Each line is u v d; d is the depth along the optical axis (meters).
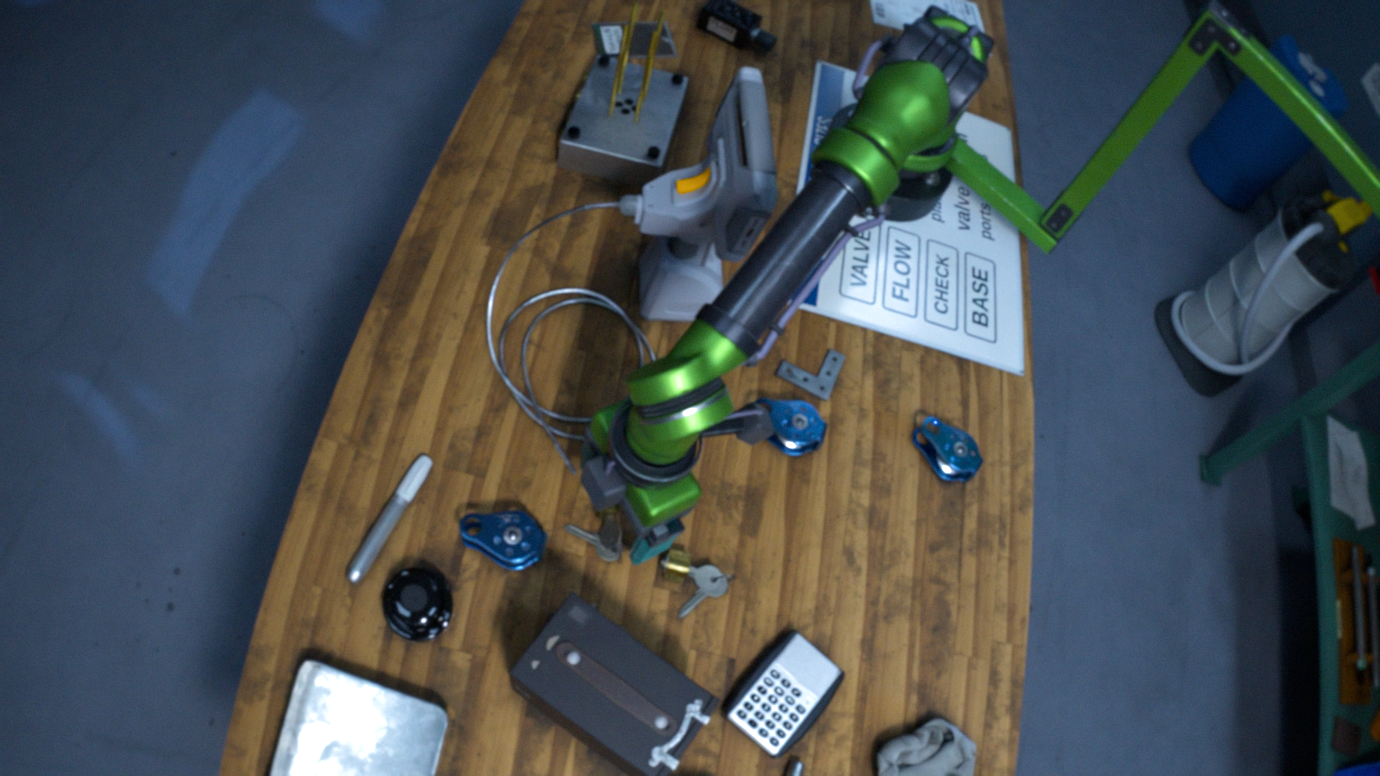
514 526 0.727
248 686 0.637
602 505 0.642
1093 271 2.295
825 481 0.848
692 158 0.992
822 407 0.884
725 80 1.066
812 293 0.941
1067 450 1.997
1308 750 1.781
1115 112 2.707
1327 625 1.459
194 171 1.797
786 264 0.544
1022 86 2.614
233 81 1.941
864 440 0.878
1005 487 0.892
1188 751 1.714
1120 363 2.166
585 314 0.870
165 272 1.668
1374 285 1.845
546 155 0.949
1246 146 2.420
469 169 0.918
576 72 1.018
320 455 0.744
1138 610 1.849
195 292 1.667
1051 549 1.867
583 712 0.598
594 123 0.926
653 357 0.861
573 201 0.928
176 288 1.659
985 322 0.981
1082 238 2.344
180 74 1.917
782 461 0.847
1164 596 1.883
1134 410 2.108
